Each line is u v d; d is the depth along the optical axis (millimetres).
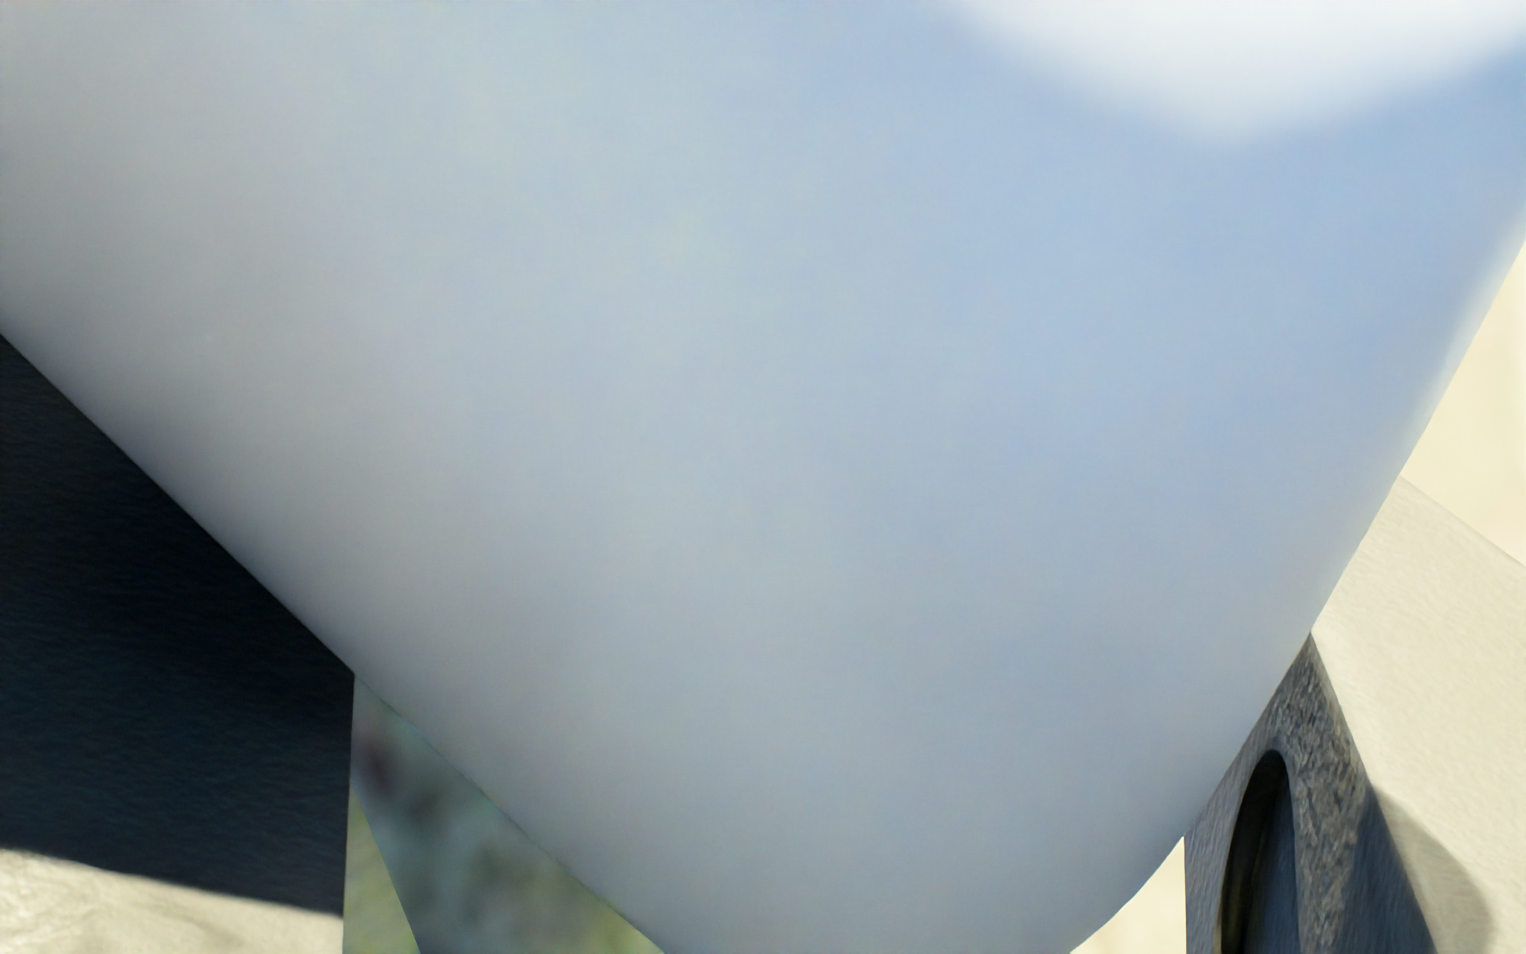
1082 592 97
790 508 95
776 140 92
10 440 110
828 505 95
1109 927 203
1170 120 95
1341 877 114
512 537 94
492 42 91
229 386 95
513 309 93
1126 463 96
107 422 98
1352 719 115
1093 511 96
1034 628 97
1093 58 94
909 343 94
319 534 96
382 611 97
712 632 95
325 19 91
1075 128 94
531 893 203
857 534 95
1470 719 117
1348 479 100
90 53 92
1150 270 95
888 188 93
